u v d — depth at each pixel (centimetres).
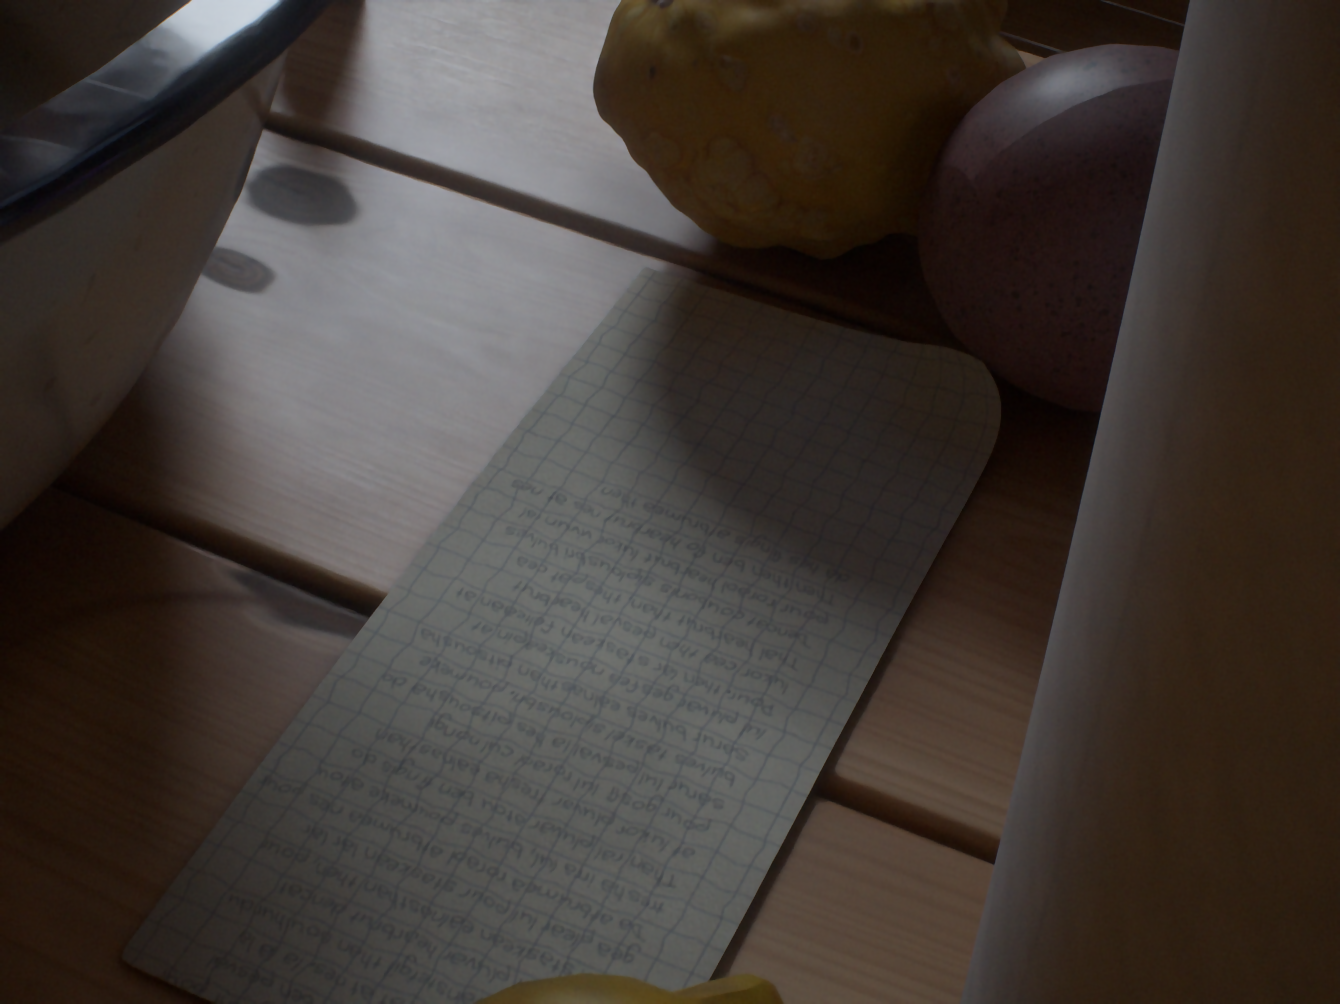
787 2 38.5
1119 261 36.6
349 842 32.8
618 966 31.6
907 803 34.2
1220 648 12.2
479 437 39.3
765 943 32.2
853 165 39.2
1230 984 12.7
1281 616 11.5
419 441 39.1
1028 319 37.5
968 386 39.8
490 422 39.6
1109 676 13.9
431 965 31.4
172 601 36.2
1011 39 186.7
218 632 35.8
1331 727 11.3
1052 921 15.2
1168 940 13.3
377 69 47.0
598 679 35.3
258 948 31.4
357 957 31.4
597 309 41.9
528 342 41.1
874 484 38.8
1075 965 14.7
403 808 33.3
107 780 33.5
